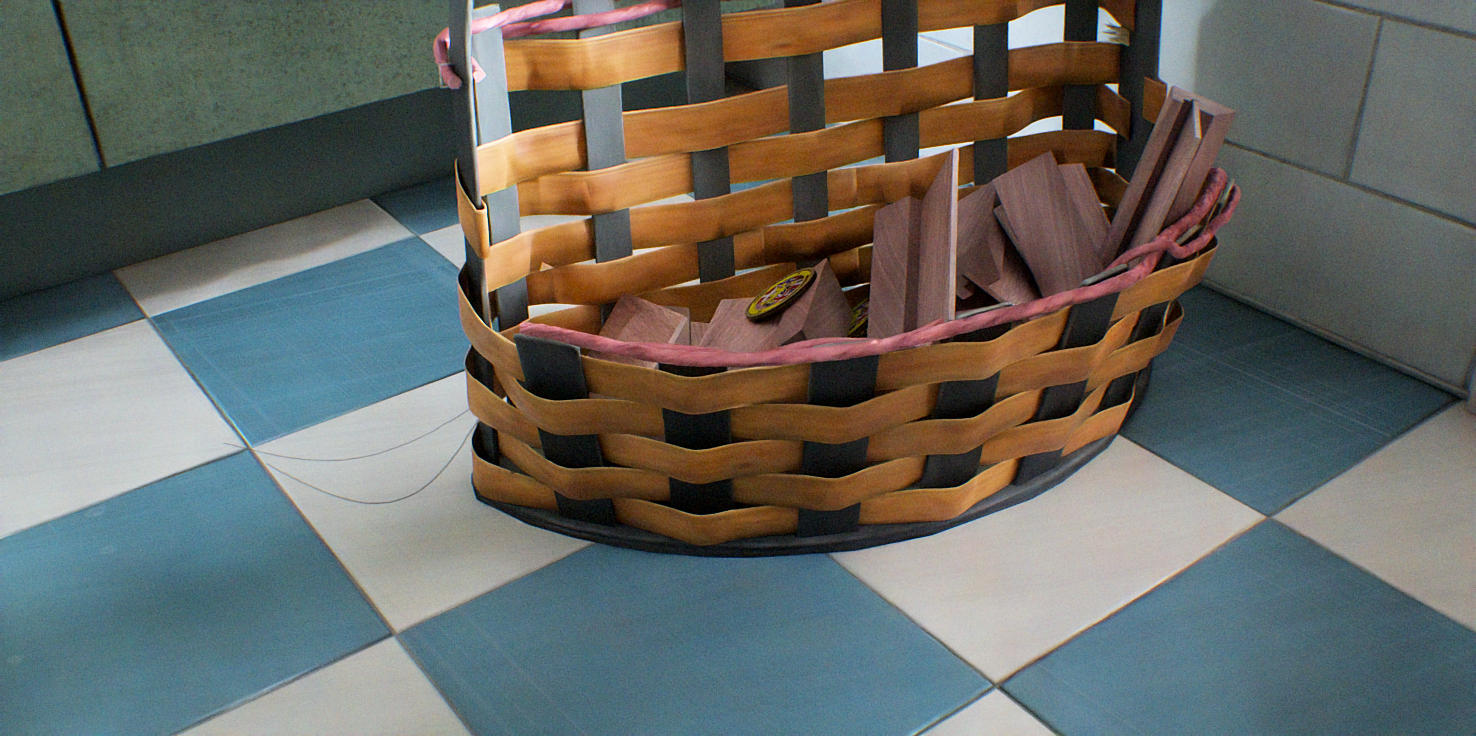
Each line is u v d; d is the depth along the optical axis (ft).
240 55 3.045
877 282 2.287
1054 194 2.421
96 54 2.866
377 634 2.175
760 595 2.231
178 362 2.920
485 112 2.277
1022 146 2.738
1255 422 2.619
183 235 3.368
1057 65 2.687
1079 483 2.468
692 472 2.162
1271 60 2.776
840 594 2.227
